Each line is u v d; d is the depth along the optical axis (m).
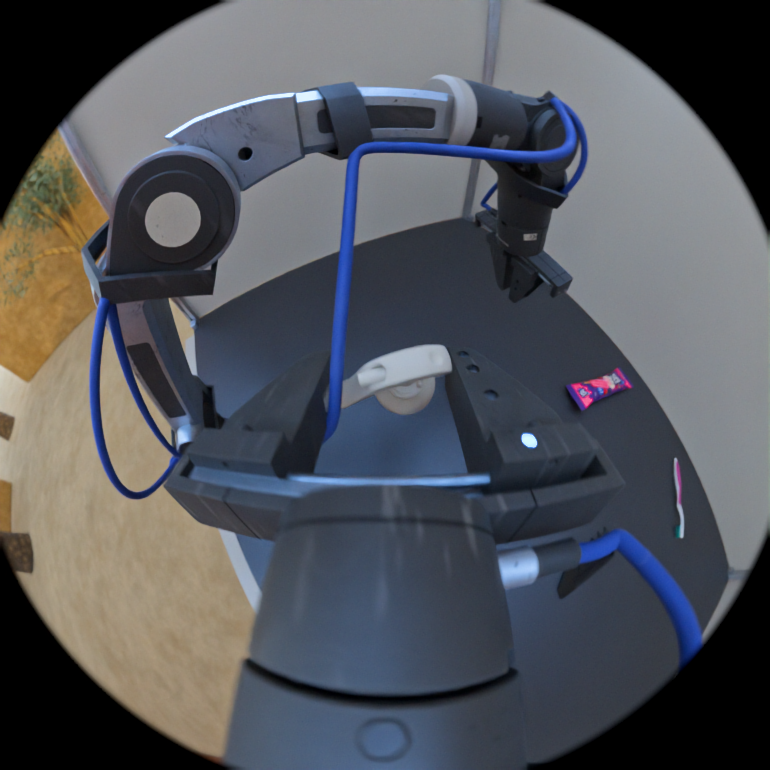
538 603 0.247
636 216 0.265
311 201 0.467
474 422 0.086
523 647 0.212
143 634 0.640
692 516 0.241
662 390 0.363
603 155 0.244
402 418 0.402
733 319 0.152
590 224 0.373
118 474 1.179
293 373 0.117
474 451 0.085
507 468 0.060
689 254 0.198
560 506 0.053
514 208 0.176
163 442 0.161
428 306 0.511
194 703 0.440
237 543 0.312
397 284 0.546
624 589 0.220
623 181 0.245
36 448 1.193
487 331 0.478
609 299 0.426
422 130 0.094
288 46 0.154
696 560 0.187
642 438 0.349
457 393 0.112
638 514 0.282
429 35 0.185
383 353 0.460
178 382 0.172
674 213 0.187
